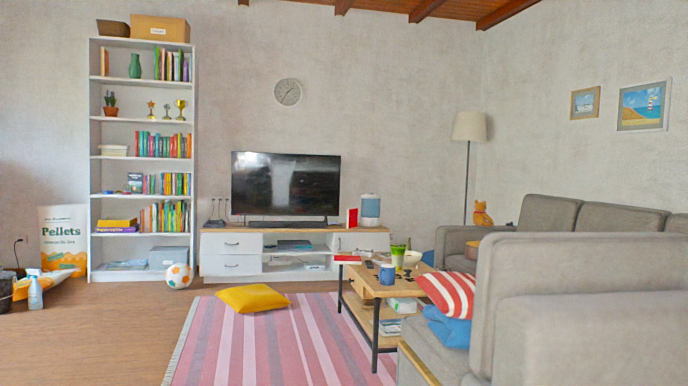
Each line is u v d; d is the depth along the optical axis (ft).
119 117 12.469
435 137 14.659
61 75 12.172
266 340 8.422
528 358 3.362
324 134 13.858
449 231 10.440
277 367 7.354
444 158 14.785
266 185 12.874
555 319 3.366
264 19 13.207
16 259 12.281
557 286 4.059
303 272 12.530
